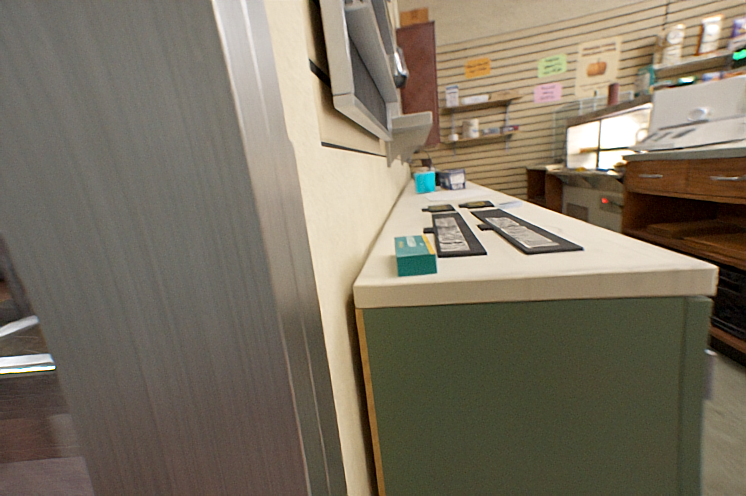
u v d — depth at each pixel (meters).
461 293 0.358
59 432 0.367
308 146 0.299
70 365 0.213
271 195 0.189
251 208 0.174
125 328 0.202
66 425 0.364
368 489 0.433
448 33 3.641
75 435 0.366
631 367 0.354
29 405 0.360
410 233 0.612
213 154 0.170
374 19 0.386
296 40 0.292
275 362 0.195
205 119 0.166
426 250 0.384
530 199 3.848
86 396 0.218
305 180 0.284
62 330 0.207
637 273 0.330
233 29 0.166
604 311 0.343
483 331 0.365
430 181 1.355
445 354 0.378
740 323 1.642
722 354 1.645
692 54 3.454
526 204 0.786
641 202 2.121
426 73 2.386
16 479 0.403
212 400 0.207
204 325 0.195
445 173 1.371
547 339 0.358
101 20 0.161
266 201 0.183
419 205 1.000
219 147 0.168
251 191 0.172
